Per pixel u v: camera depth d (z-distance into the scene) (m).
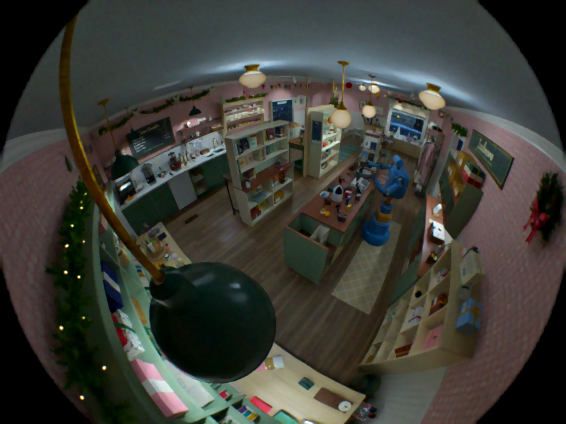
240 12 0.263
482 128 1.051
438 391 0.346
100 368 0.111
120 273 0.592
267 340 0.280
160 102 2.789
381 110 6.495
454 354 0.408
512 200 0.495
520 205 0.386
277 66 1.705
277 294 2.360
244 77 1.434
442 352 0.485
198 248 3.016
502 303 0.325
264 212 3.579
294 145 4.550
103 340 0.172
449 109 2.745
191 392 0.379
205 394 0.386
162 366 0.330
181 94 3.028
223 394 0.513
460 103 1.276
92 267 0.319
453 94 0.954
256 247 3.036
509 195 0.541
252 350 0.243
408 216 3.474
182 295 0.207
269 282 2.514
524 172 0.332
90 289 0.261
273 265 2.747
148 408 0.097
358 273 2.537
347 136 7.969
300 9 0.266
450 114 2.672
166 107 2.965
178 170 3.558
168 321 0.211
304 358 1.640
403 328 1.148
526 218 0.303
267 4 0.232
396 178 2.131
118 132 2.321
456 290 0.698
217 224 3.499
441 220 2.076
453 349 0.425
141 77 0.655
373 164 2.780
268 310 0.325
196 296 0.239
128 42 0.190
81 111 0.512
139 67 0.459
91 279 0.286
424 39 0.244
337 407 0.657
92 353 0.115
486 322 0.389
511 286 0.303
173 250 1.989
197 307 0.231
